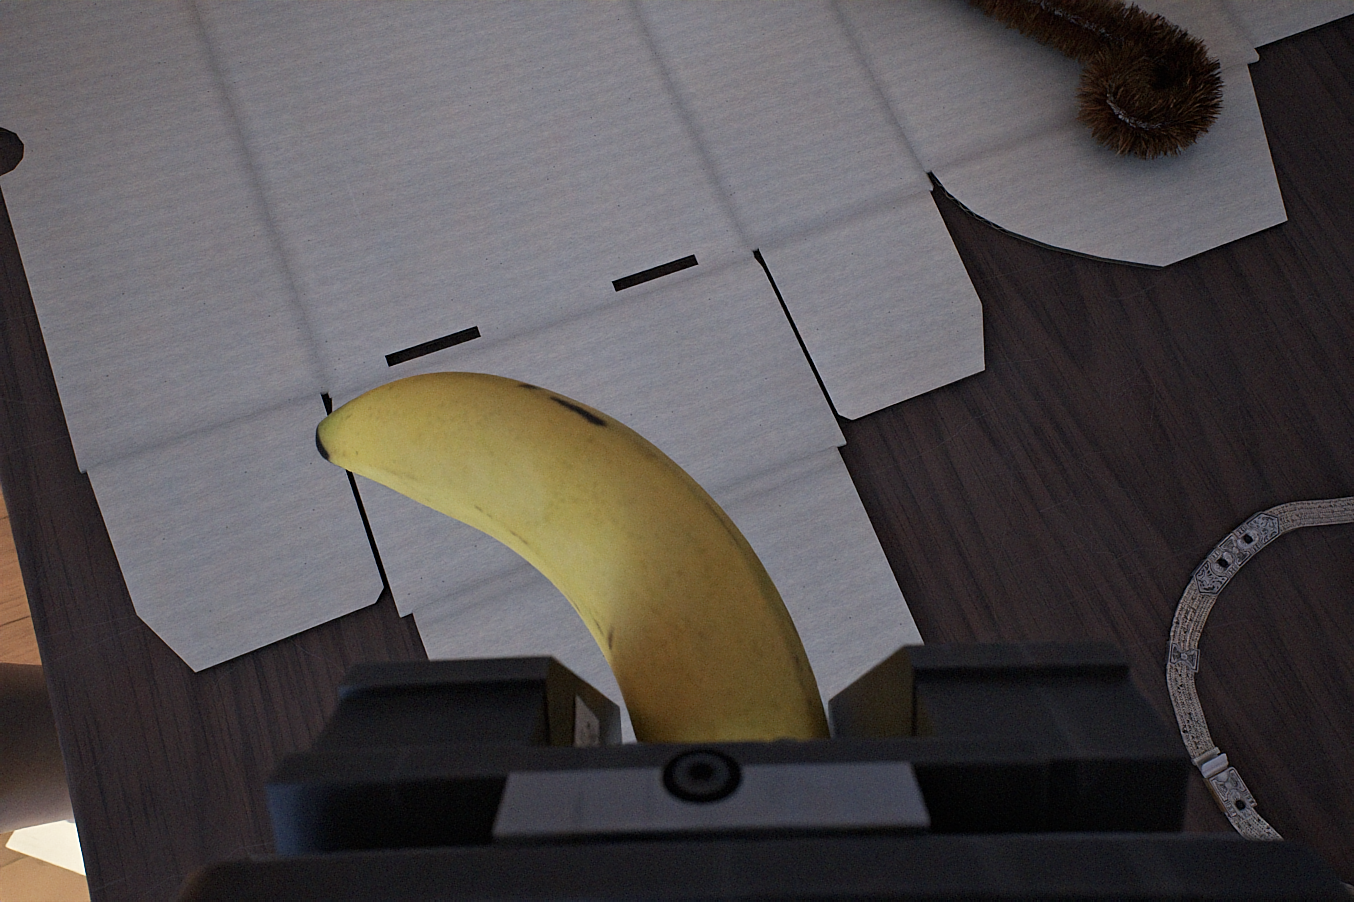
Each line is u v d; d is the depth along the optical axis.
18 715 0.557
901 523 0.348
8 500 0.324
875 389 0.360
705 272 0.370
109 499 0.323
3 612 1.115
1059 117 0.406
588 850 0.085
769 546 0.338
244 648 0.312
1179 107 0.386
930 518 0.350
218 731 0.307
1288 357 0.383
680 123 0.389
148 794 0.300
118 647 0.312
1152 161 0.403
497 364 0.350
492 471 0.200
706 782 0.092
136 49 0.377
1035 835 0.092
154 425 0.332
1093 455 0.363
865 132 0.396
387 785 0.096
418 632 0.321
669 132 0.387
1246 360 0.381
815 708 0.184
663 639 0.184
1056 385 0.371
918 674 0.113
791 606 0.332
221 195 0.361
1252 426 0.372
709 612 0.183
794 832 0.087
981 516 0.352
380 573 0.325
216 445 0.332
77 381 0.334
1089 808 0.102
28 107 0.365
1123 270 0.389
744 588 0.187
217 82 0.376
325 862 0.086
